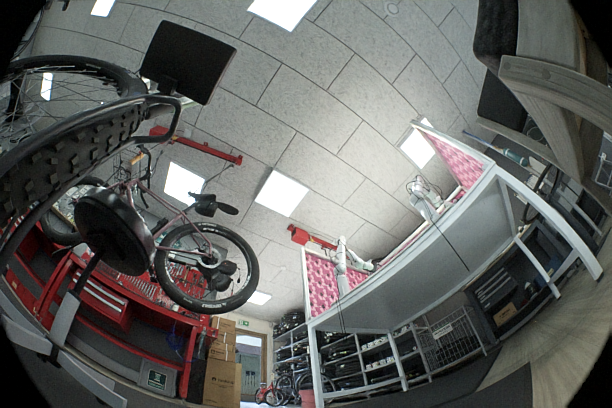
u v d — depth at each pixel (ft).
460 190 6.658
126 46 4.097
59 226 4.034
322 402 3.086
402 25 5.064
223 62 1.399
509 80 0.364
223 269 9.174
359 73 6.306
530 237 4.653
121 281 5.390
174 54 1.246
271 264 11.977
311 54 5.819
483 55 0.444
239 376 5.569
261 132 7.380
